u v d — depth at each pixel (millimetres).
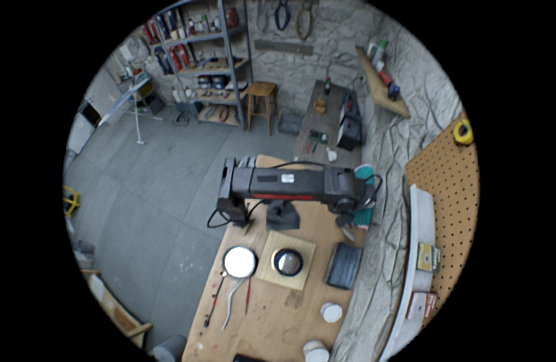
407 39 381
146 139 2180
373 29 726
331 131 1094
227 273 572
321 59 1231
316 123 1128
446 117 254
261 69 1559
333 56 1151
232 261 614
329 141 1050
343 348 374
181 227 1558
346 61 1145
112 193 1740
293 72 1488
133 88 1550
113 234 1465
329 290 562
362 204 304
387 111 678
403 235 396
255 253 642
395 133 581
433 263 198
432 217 265
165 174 1854
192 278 1328
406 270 302
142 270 1310
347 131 884
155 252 1419
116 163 1996
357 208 308
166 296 1212
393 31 498
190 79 1899
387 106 476
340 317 501
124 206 1651
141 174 1869
